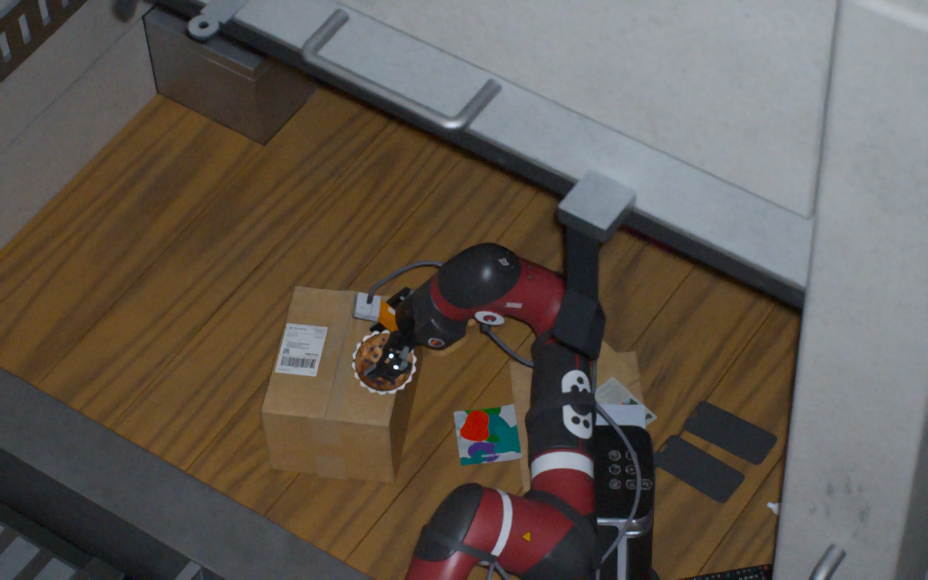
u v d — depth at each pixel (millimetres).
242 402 4104
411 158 4434
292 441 3935
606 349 4134
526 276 3500
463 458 4013
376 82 2592
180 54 4420
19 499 4180
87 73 4331
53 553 4167
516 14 2426
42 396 4129
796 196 2365
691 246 2575
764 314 4177
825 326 2483
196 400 4110
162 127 4507
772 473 3971
